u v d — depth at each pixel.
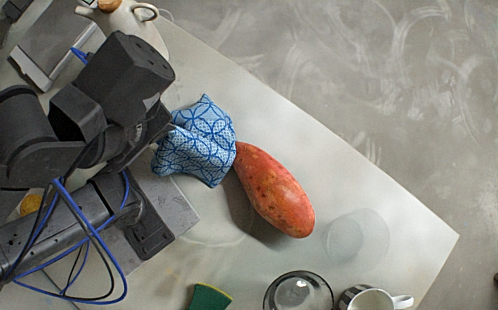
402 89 1.621
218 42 1.660
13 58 0.659
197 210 0.622
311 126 0.650
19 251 0.339
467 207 1.512
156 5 1.709
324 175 0.634
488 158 1.559
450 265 1.461
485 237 1.482
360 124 1.586
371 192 0.628
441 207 1.514
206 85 0.665
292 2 1.708
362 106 1.602
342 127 1.583
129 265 0.592
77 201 0.430
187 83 0.666
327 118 1.590
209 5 1.704
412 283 0.595
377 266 0.603
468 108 1.609
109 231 0.603
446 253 0.605
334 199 0.626
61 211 0.407
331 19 1.690
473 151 1.565
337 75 1.630
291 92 1.612
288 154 0.641
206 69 0.671
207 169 0.592
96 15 0.480
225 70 0.671
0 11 0.720
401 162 1.554
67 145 0.234
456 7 1.735
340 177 0.633
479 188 1.530
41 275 0.588
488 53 1.679
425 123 1.590
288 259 0.607
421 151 1.564
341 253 0.608
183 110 0.601
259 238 0.613
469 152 1.564
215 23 1.682
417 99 1.613
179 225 0.607
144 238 0.586
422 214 0.620
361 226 0.617
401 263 0.603
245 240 0.613
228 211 0.622
